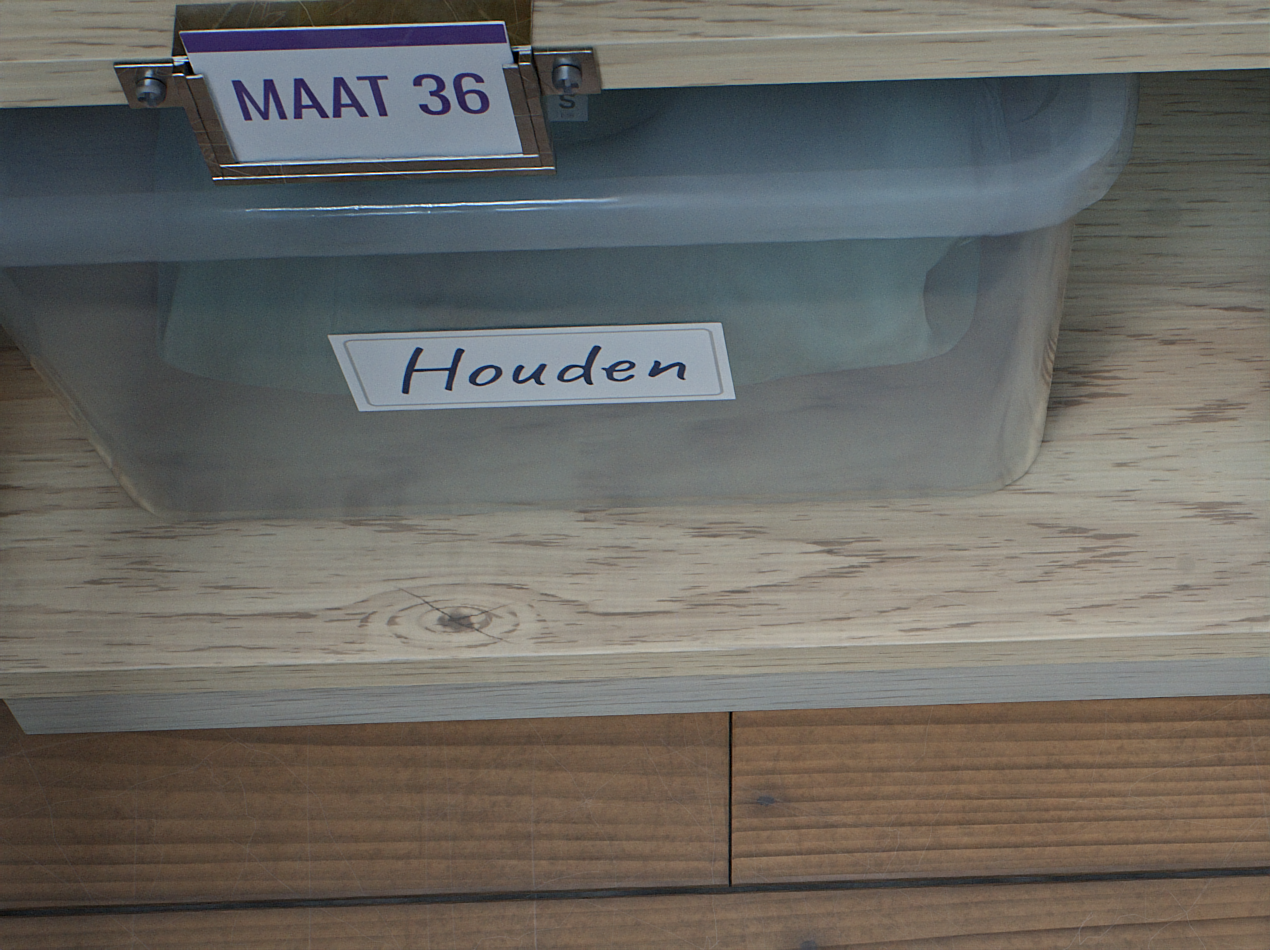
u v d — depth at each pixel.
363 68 0.768
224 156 0.793
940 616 1.023
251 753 1.115
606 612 1.025
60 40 0.769
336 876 1.096
